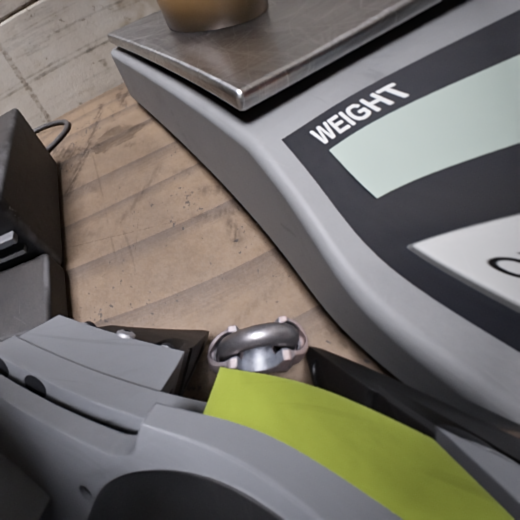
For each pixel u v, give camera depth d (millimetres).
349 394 62
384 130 92
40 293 177
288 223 112
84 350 72
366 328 79
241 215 180
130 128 311
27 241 194
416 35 108
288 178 104
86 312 188
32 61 367
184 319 154
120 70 293
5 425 51
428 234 75
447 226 74
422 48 102
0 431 53
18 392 53
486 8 101
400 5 100
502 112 83
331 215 90
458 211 75
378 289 74
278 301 131
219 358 105
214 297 154
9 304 182
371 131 94
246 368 95
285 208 109
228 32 158
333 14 118
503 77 88
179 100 177
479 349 64
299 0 149
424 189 80
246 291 146
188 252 182
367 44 119
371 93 101
